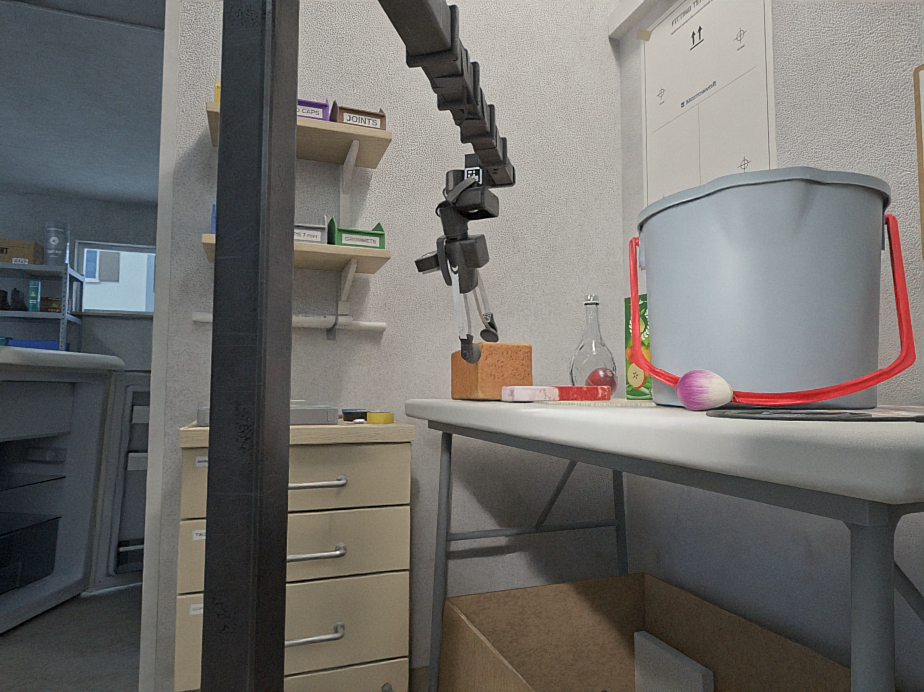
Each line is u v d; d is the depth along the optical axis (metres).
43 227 5.242
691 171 1.387
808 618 1.070
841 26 1.039
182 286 1.241
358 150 1.282
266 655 0.342
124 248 5.546
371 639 0.985
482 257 1.005
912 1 0.926
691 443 0.458
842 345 0.634
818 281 0.630
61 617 1.895
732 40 1.276
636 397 1.053
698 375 0.601
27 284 5.172
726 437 0.425
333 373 1.340
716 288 0.669
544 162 1.572
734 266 0.656
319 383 1.328
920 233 0.906
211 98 1.285
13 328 5.115
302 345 1.320
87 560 2.087
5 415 1.800
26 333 5.147
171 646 1.191
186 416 1.228
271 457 0.350
